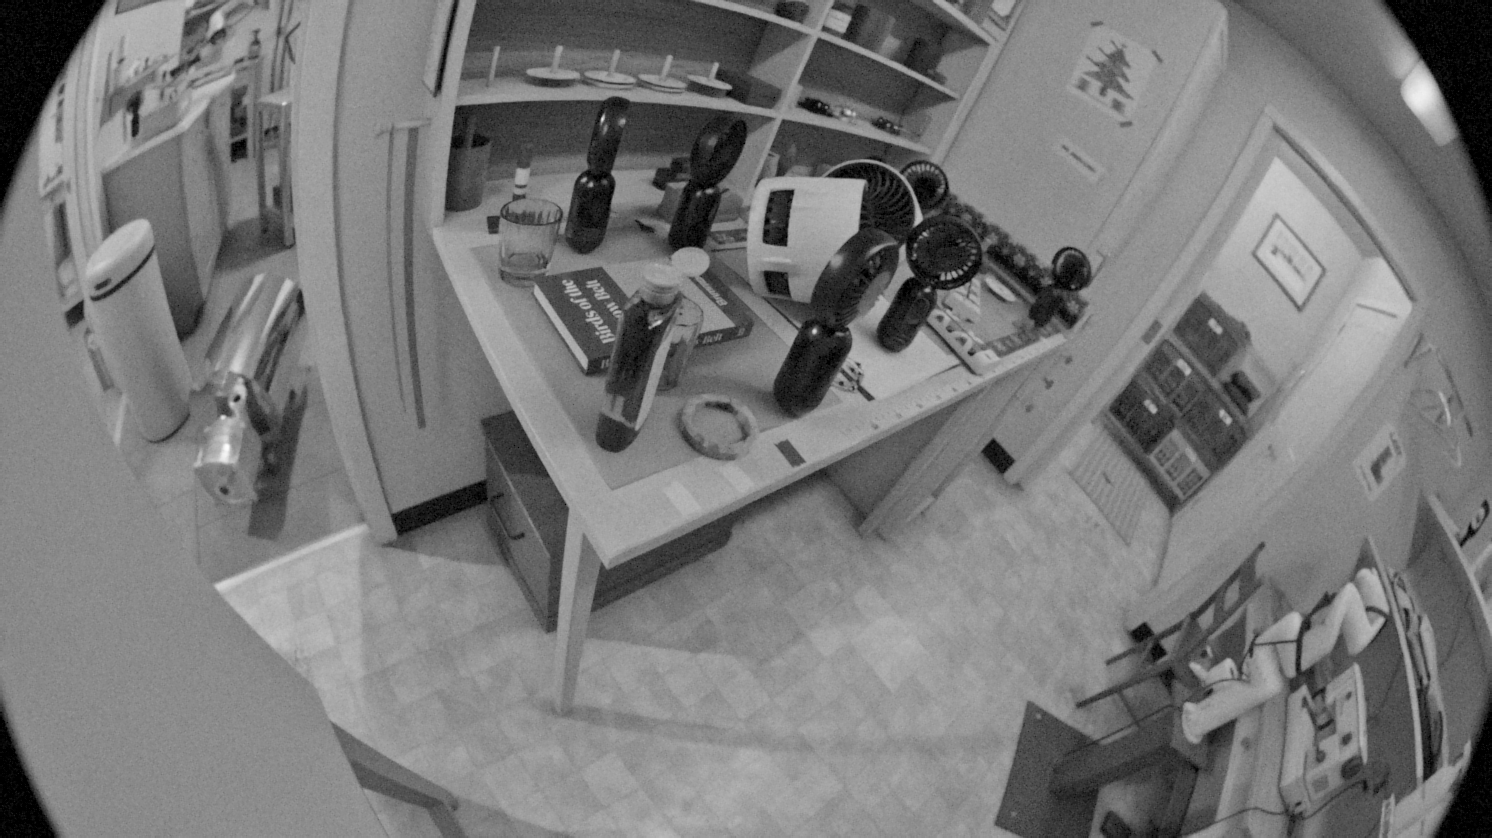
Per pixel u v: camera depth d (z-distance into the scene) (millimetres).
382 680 954
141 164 571
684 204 655
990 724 1406
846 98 1028
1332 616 560
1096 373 1771
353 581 1065
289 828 128
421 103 537
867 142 1194
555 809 931
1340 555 994
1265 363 2127
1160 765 1444
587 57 642
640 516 431
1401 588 531
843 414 604
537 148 729
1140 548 2343
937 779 1242
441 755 908
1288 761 634
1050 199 1248
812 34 707
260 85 1870
